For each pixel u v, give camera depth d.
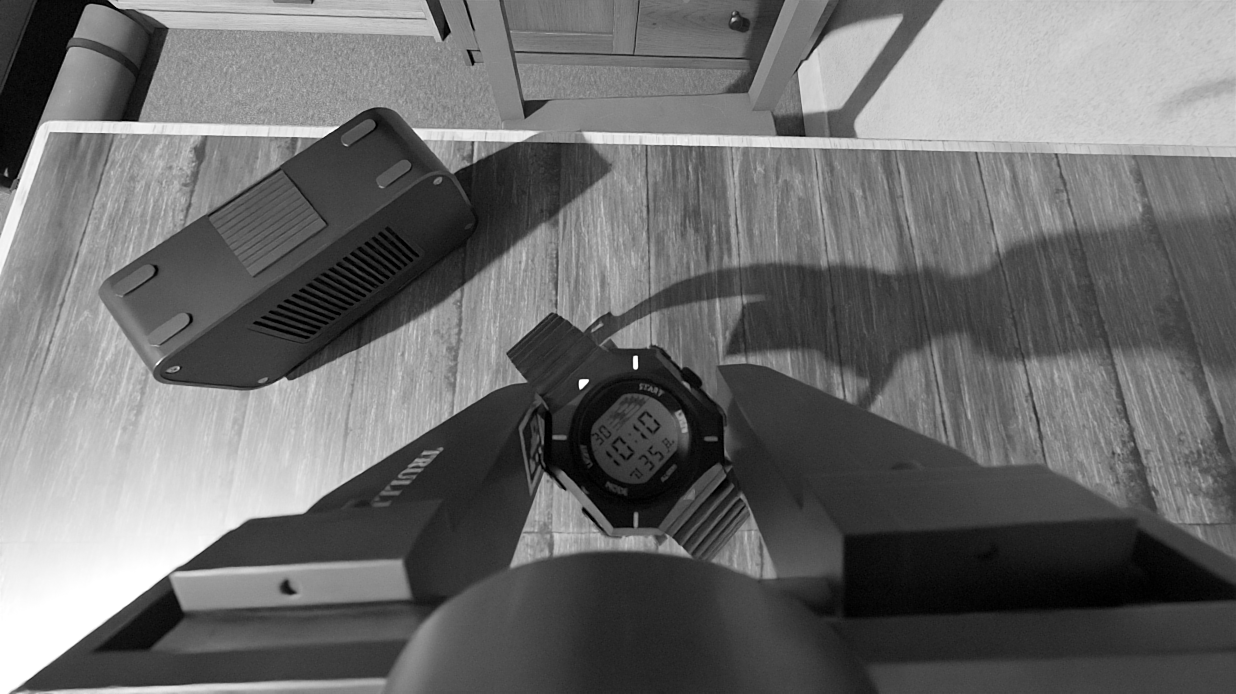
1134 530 0.050
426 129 0.254
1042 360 0.234
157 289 0.160
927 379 0.229
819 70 1.093
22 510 0.199
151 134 0.245
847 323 0.235
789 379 0.118
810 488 0.062
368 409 0.215
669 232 0.243
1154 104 0.439
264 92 1.120
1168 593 0.053
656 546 0.205
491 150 0.251
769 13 0.993
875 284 0.241
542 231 0.241
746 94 0.632
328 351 0.221
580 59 1.156
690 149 0.256
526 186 0.247
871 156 0.260
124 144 0.243
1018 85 0.582
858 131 0.939
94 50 1.012
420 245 0.210
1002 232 0.251
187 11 1.108
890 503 0.056
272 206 0.168
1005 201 0.256
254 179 0.241
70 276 0.225
